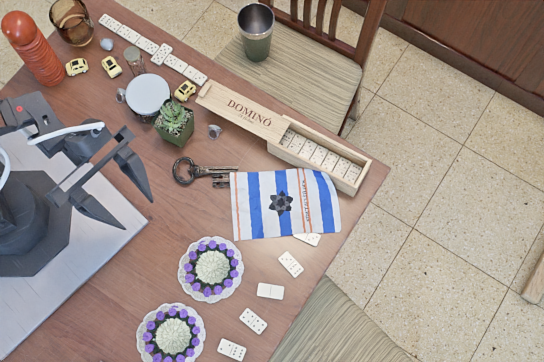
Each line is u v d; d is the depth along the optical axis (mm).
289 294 1157
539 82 1949
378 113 2089
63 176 1223
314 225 1193
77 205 901
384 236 1950
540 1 1685
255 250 1184
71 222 1192
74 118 1275
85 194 892
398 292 1892
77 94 1293
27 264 1156
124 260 1178
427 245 1940
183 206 1213
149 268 1173
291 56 1621
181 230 1197
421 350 1836
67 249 1175
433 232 1954
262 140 1259
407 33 2136
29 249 1160
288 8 2226
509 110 2092
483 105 2098
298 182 1226
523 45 1865
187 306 1150
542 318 1866
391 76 2135
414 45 2169
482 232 1954
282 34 1646
